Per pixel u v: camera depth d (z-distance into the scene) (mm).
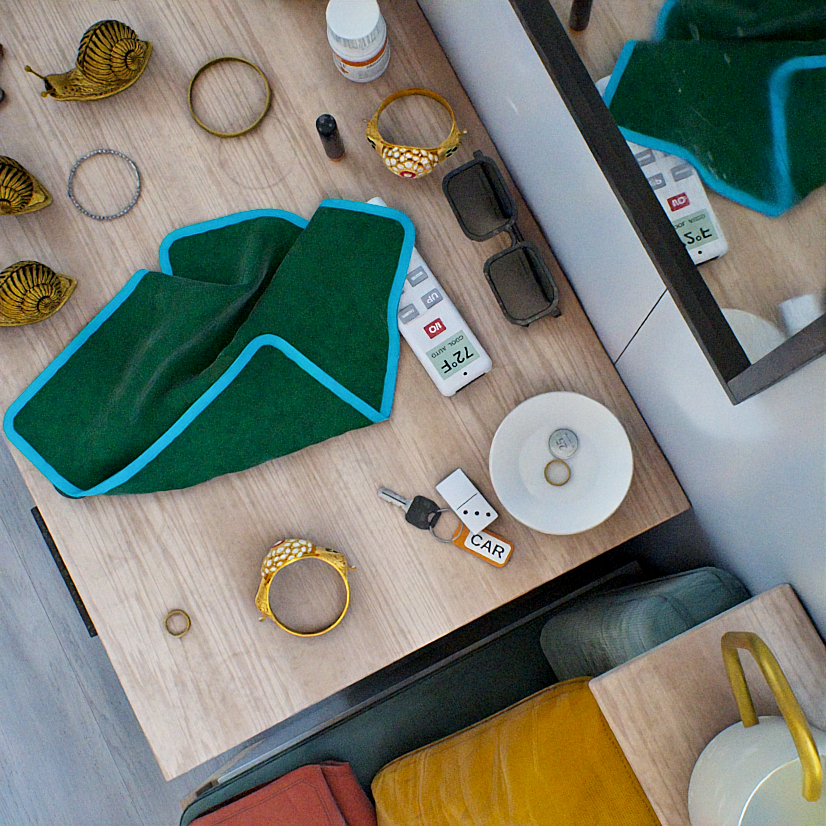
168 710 961
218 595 969
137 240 1006
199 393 975
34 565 1785
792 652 770
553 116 765
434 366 963
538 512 950
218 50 1022
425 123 1007
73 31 1029
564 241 923
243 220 1000
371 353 984
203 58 1022
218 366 970
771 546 782
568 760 1024
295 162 1008
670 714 769
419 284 972
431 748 1198
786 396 598
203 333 979
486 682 1292
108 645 969
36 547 1788
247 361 976
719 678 770
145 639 968
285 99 1015
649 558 1347
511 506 944
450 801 1134
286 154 1009
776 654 770
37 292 957
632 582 1306
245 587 969
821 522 650
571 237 892
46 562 1785
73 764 1749
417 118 1008
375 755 1289
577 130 726
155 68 1023
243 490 978
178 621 968
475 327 985
